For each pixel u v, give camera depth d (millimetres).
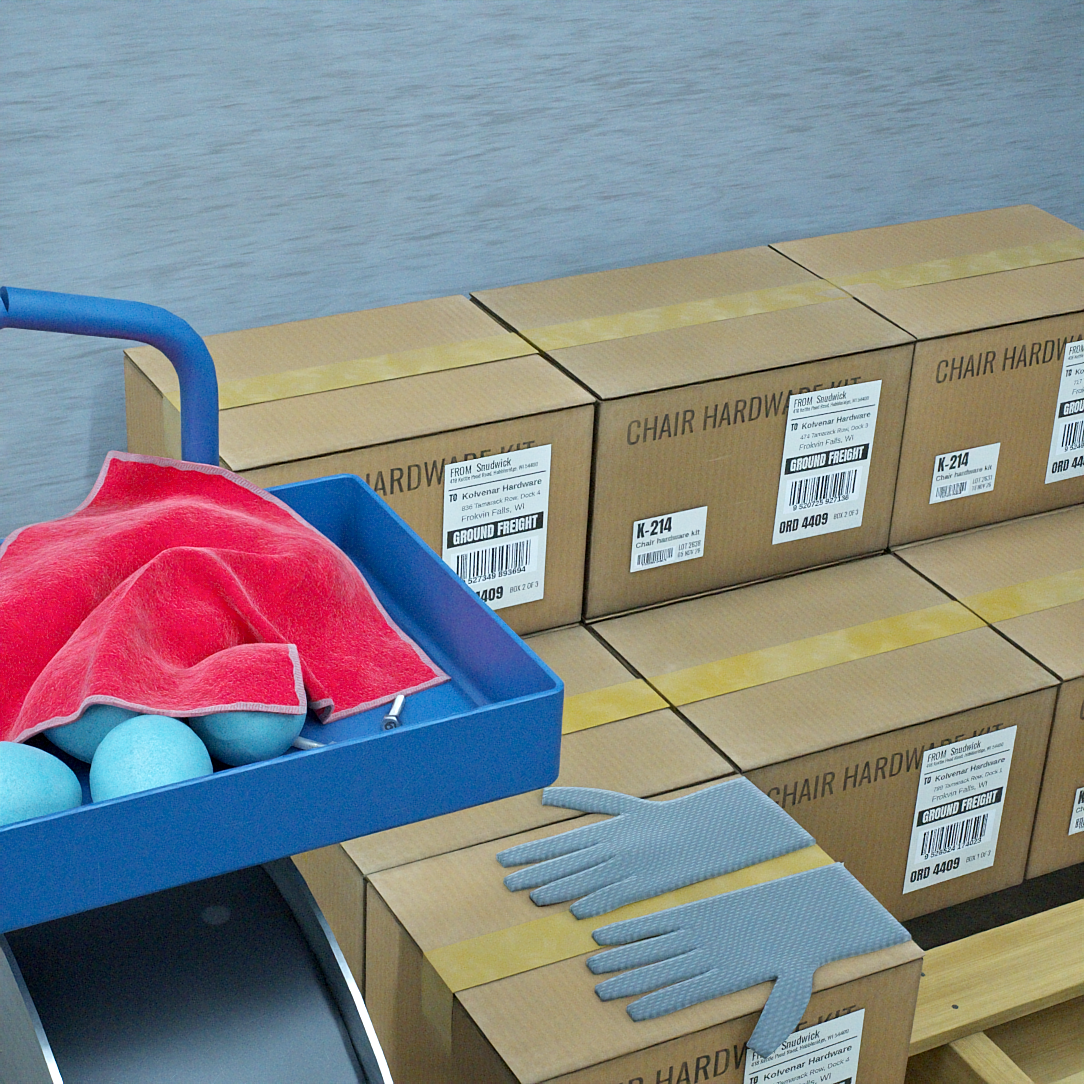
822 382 2057
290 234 2088
